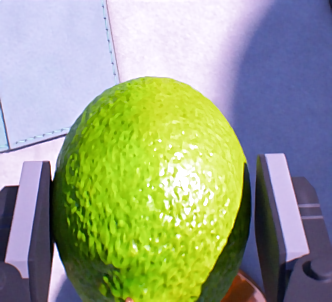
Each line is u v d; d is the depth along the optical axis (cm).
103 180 19.4
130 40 33.1
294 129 34.8
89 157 19.9
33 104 32.8
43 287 19.4
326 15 34.0
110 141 19.8
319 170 35.3
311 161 35.2
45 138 33.1
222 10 33.4
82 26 32.4
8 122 32.8
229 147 20.7
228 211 19.9
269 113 34.5
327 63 34.4
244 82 34.1
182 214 19.2
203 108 20.9
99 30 32.6
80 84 32.9
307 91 34.5
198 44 33.5
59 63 32.6
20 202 19.5
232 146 20.9
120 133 19.7
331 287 16.8
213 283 20.0
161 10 33.0
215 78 33.9
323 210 35.7
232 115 34.3
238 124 34.4
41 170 20.5
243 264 35.7
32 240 18.4
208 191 19.6
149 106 20.2
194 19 33.3
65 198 20.2
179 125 20.0
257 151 34.8
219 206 19.7
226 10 33.4
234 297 35.4
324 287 16.8
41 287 19.0
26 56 32.3
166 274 19.3
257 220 21.4
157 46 33.3
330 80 34.6
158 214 19.1
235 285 35.3
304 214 19.6
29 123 32.9
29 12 32.0
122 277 19.3
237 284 35.3
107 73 32.9
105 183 19.4
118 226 19.2
